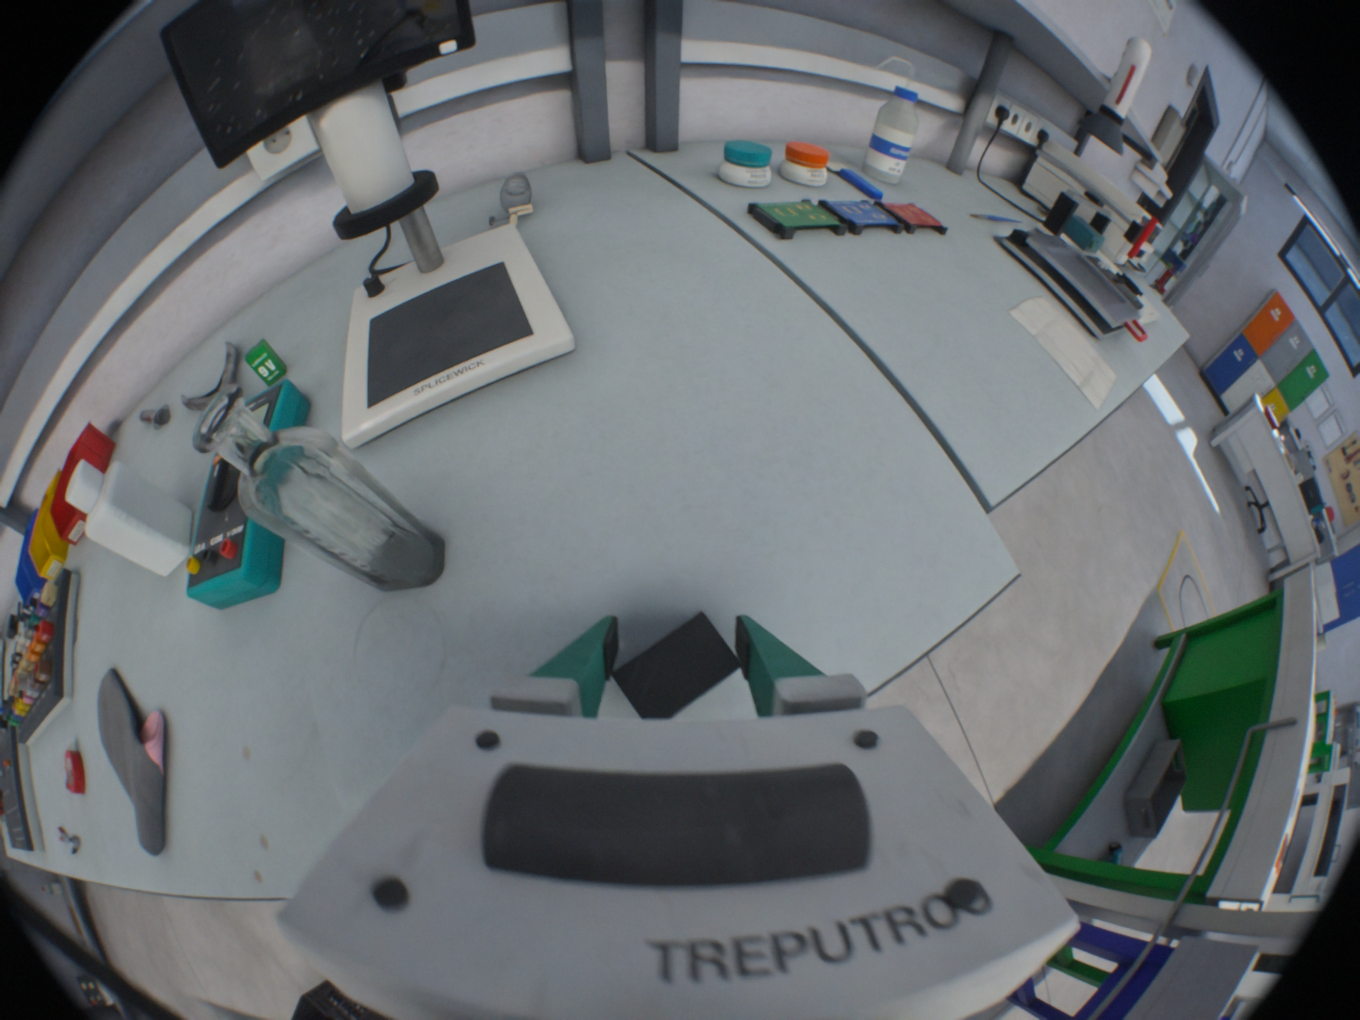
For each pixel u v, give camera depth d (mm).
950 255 387
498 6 207
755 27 301
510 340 258
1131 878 339
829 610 217
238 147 71
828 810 57
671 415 265
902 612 217
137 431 289
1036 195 622
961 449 262
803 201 386
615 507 239
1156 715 747
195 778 151
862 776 75
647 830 56
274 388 238
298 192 298
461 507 238
